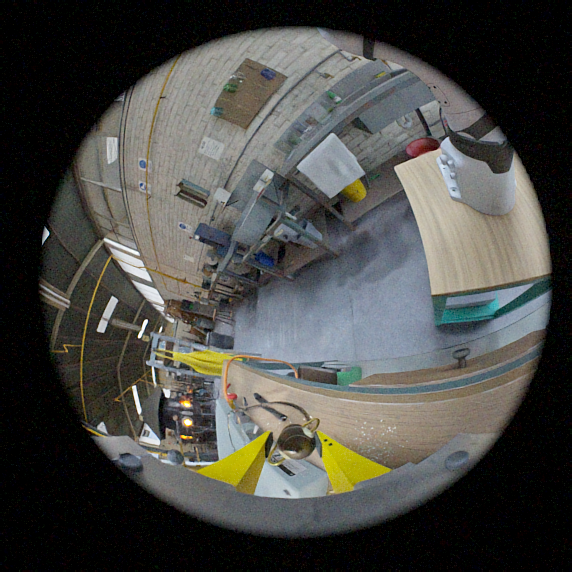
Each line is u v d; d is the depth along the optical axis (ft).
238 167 4.142
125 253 7.673
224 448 0.749
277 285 7.340
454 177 0.417
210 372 4.785
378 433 0.308
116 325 8.401
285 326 5.761
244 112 2.236
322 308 4.542
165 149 2.667
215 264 8.337
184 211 5.612
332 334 3.914
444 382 0.341
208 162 3.735
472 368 0.282
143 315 23.466
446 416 0.169
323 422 0.498
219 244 6.407
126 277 12.427
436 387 0.324
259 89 1.613
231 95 1.634
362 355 3.009
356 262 4.025
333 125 1.755
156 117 1.353
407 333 2.376
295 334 5.139
